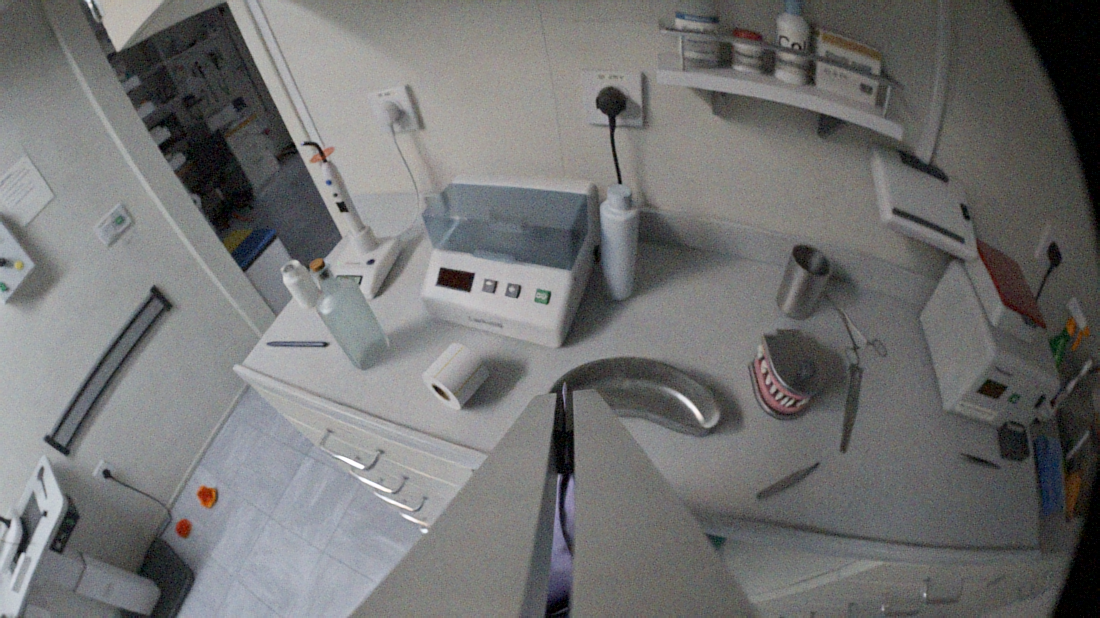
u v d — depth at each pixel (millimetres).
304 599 1203
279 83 652
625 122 480
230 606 1223
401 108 614
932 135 194
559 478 129
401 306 660
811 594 408
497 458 80
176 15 342
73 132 897
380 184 801
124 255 1238
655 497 51
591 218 514
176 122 2979
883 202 277
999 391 157
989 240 191
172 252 1431
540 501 59
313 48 576
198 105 3253
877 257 389
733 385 421
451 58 518
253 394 1896
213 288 1655
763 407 385
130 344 1322
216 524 1472
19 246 806
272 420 1756
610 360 455
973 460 195
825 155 350
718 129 423
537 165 618
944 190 213
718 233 529
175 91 2819
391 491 690
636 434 426
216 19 2836
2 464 831
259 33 565
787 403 354
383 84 600
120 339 1278
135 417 1389
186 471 1650
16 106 649
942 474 223
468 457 455
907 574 228
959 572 156
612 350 504
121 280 1249
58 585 995
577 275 499
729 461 370
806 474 324
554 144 573
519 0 405
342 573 1242
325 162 594
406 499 939
